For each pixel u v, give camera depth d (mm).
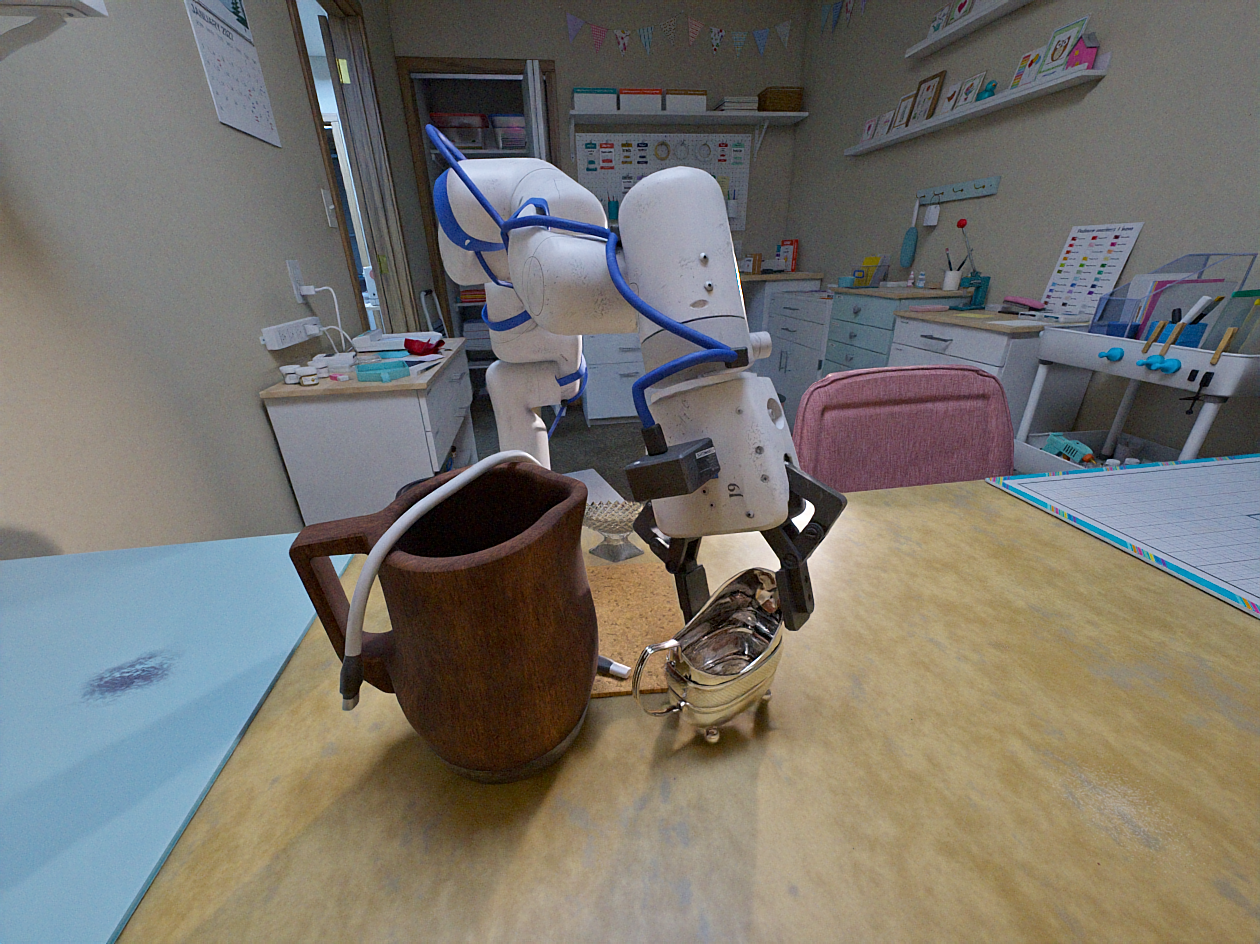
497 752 281
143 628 451
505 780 310
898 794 302
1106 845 274
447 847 281
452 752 283
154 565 547
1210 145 1297
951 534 575
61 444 717
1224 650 401
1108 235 1541
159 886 267
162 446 901
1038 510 621
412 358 1552
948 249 2080
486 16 2819
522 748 286
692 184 316
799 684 381
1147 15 1403
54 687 389
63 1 553
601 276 370
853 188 2751
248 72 1284
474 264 642
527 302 403
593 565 536
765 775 315
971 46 1957
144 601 488
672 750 333
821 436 897
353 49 2259
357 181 2456
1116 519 584
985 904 250
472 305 3704
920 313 1868
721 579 507
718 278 318
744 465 315
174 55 1022
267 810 303
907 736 338
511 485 317
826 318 2501
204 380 1027
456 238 554
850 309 2304
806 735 341
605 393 3208
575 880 265
